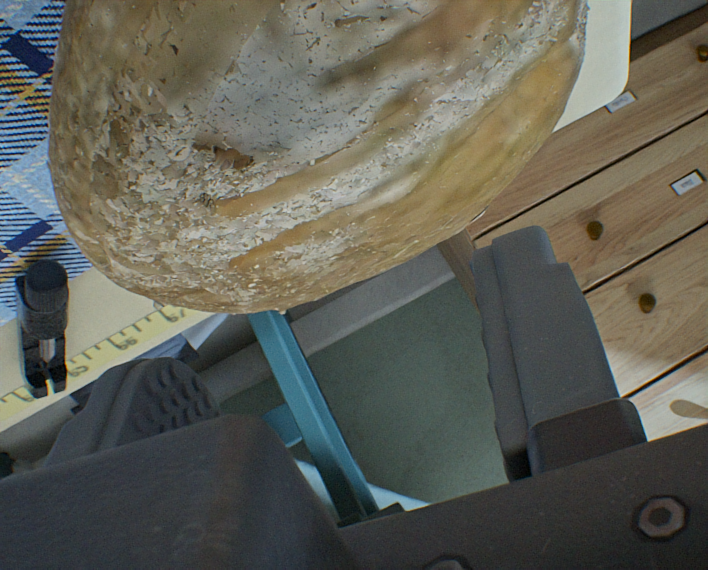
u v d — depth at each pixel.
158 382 0.133
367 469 1.995
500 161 0.237
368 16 0.164
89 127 0.186
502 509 0.070
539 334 0.096
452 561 0.067
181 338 1.763
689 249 1.534
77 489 0.058
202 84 0.169
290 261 0.234
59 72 0.193
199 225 0.206
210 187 0.193
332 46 0.166
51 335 0.300
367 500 1.712
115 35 0.170
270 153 0.187
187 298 0.253
